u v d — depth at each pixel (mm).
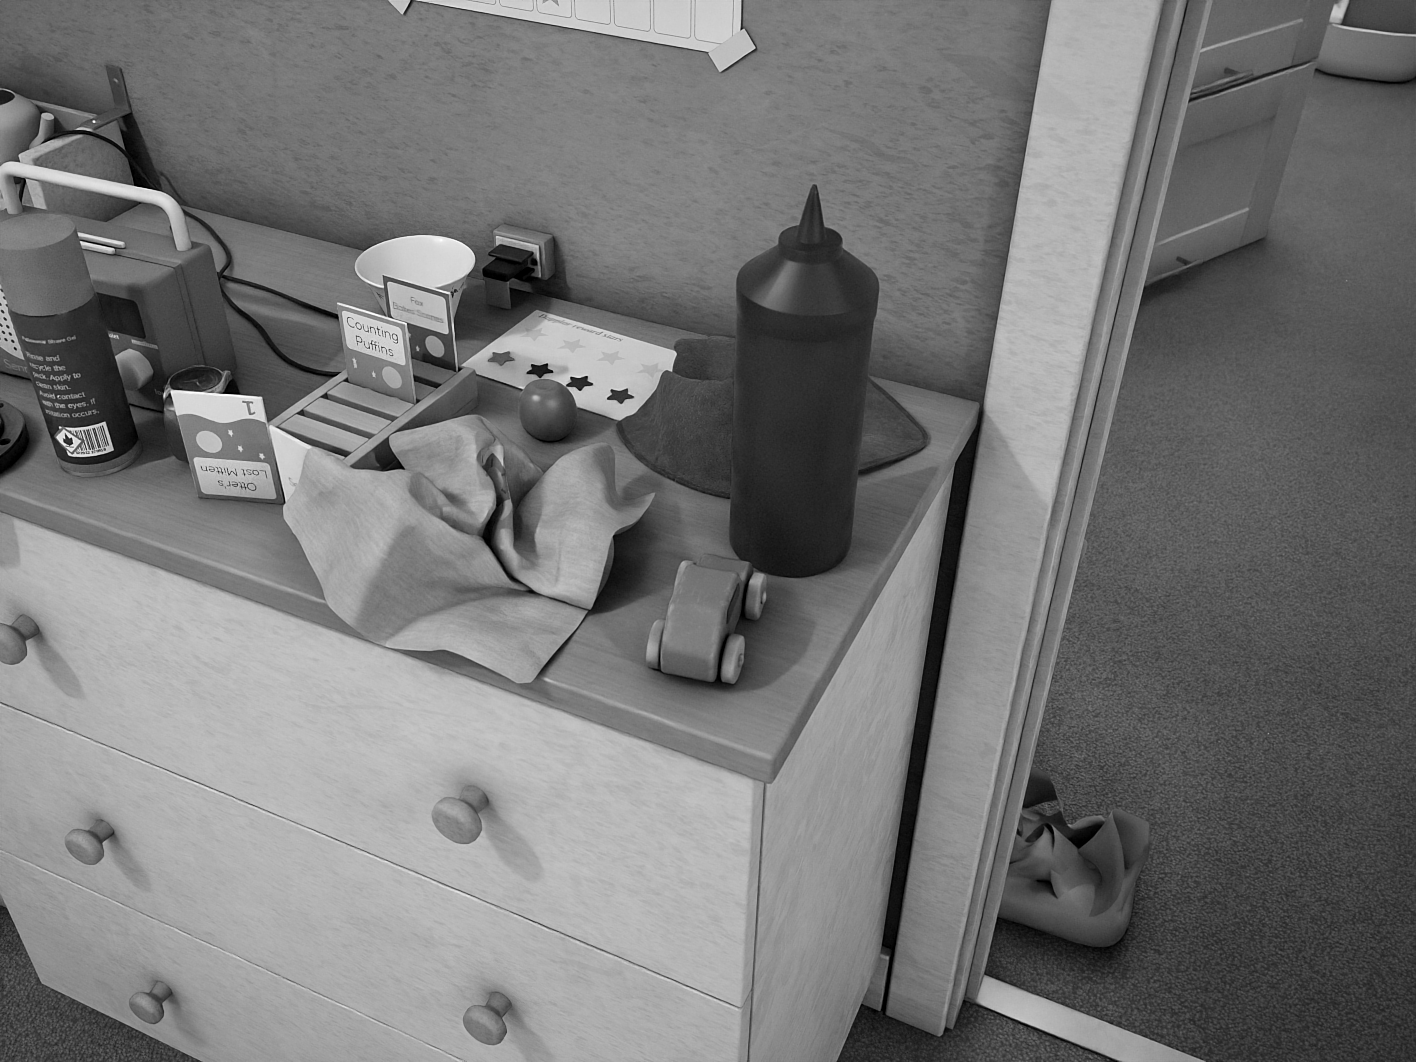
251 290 1139
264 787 1000
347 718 903
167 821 1095
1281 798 1750
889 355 1051
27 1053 1454
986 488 1061
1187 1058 1461
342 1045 1189
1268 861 1671
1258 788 1762
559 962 959
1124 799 1744
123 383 962
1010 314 971
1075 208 909
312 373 1038
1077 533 1120
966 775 1242
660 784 799
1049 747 1812
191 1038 1326
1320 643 1981
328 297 1132
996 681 1165
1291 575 2101
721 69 978
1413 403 2490
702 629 757
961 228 969
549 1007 999
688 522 899
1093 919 1536
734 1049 923
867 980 1402
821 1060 1261
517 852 904
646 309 1126
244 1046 1282
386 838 966
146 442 963
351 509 802
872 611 927
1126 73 850
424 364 993
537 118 1069
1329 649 1971
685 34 975
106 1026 1478
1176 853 1678
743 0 945
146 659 970
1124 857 1571
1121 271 961
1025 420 1013
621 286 1124
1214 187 2804
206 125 1222
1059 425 1004
